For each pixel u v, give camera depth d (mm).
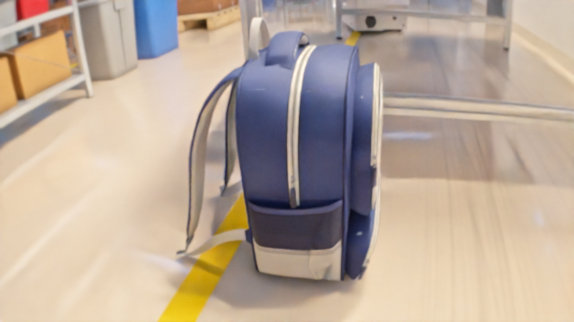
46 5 1559
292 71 564
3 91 1359
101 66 2095
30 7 1456
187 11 3632
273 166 563
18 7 1409
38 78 1560
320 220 573
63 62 1708
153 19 2400
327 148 537
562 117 800
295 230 585
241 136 564
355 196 593
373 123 539
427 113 897
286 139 546
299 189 569
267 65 575
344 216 588
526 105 841
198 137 626
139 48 2503
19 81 1462
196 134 618
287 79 554
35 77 1540
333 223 575
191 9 3612
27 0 1424
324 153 541
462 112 874
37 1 1491
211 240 719
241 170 589
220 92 599
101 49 2031
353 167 571
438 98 887
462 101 865
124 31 2135
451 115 883
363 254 627
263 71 566
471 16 2304
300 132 539
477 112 871
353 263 643
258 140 554
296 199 579
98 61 2082
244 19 893
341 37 2622
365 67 645
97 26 1954
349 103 534
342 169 551
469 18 2324
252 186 596
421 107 904
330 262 617
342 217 590
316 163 548
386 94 929
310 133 535
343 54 617
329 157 543
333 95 529
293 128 542
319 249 594
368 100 549
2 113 1369
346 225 618
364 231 643
